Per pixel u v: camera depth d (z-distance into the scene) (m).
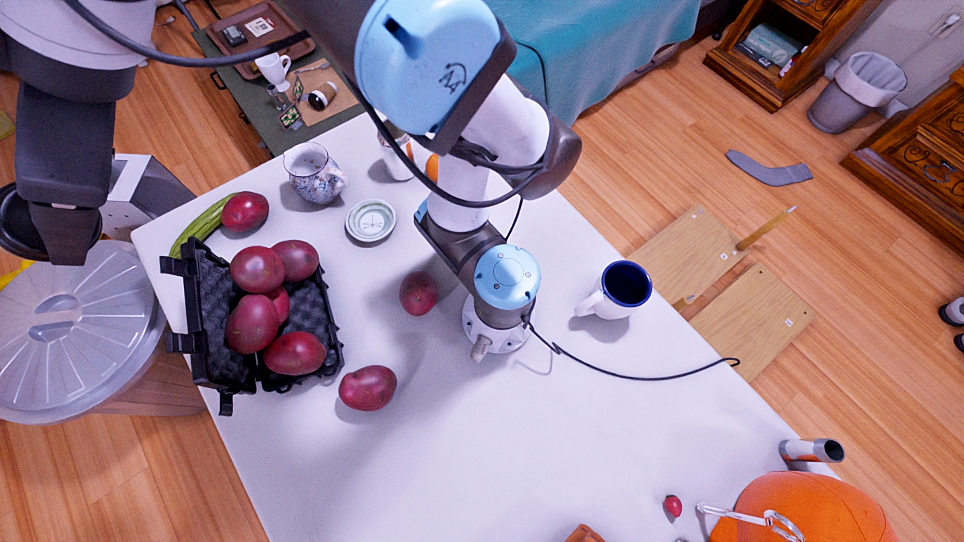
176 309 0.707
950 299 1.567
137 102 1.885
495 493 0.601
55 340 0.869
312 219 0.791
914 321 1.524
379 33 0.147
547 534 0.581
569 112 1.688
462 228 0.537
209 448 1.277
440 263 0.759
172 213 0.789
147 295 0.944
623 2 1.435
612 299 0.622
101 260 0.968
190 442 1.283
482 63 0.173
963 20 1.603
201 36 1.583
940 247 1.667
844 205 1.743
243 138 1.809
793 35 2.023
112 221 1.128
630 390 0.670
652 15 1.538
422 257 0.763
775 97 1.908
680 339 0.709
